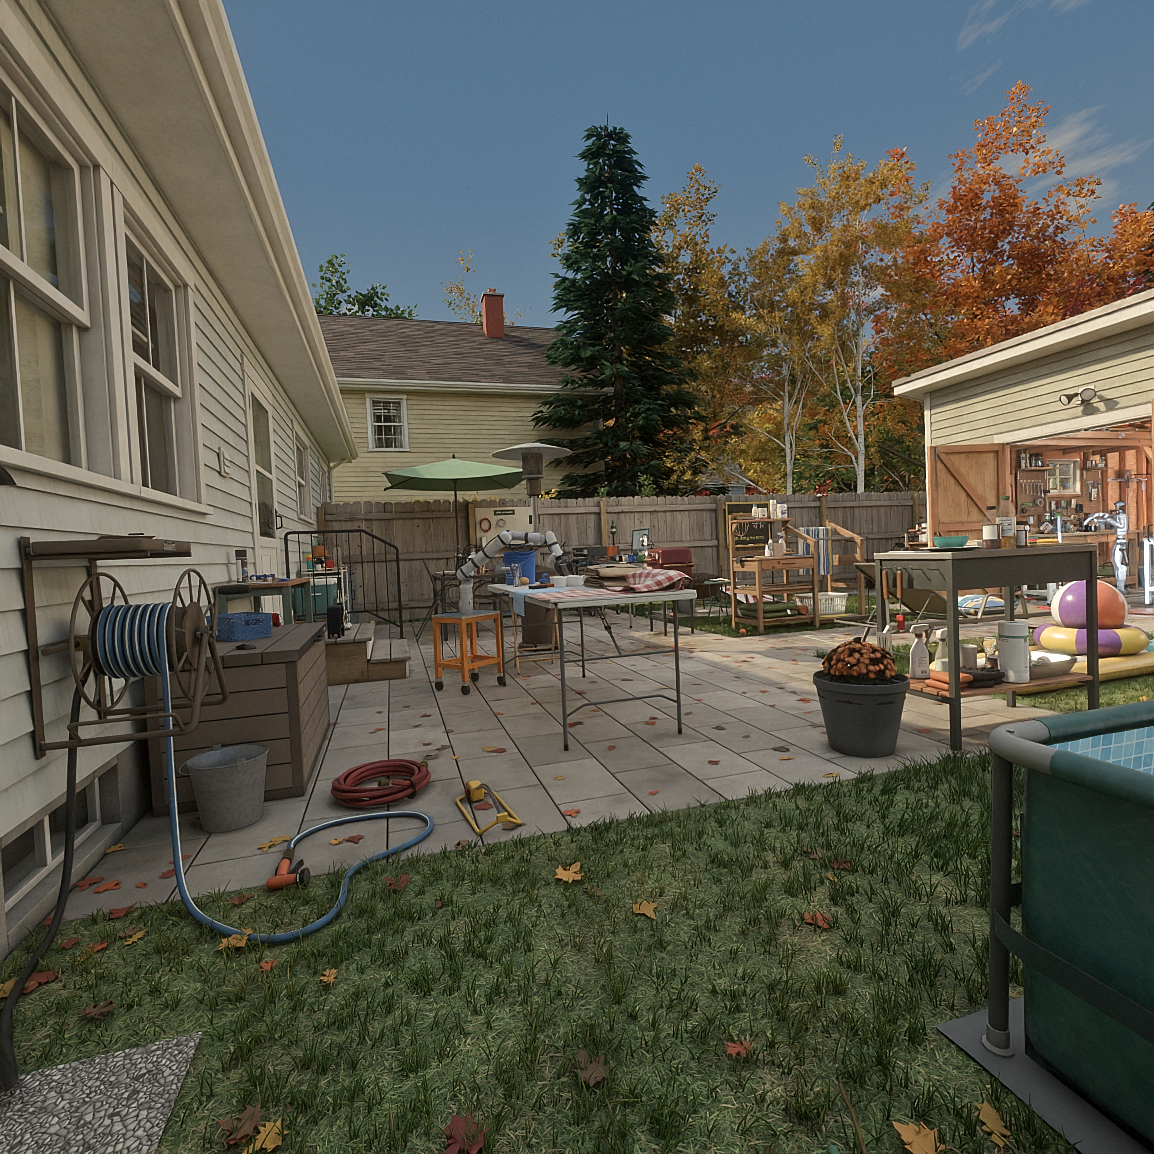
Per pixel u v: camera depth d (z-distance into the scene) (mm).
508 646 6358
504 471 8269
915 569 2821
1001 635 2892
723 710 3534
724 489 17308
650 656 5397
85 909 1745
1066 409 7002
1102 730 1177
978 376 7994
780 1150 967
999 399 7752
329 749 3132
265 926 1629
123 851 2094
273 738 2485
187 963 1491
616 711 3618
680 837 1983
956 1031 1174
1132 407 6366
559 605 2793
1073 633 3979
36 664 1733
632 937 1513
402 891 1764
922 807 2164
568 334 17193
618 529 10237
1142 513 10019
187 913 1707
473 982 1359
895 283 14189
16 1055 1228
